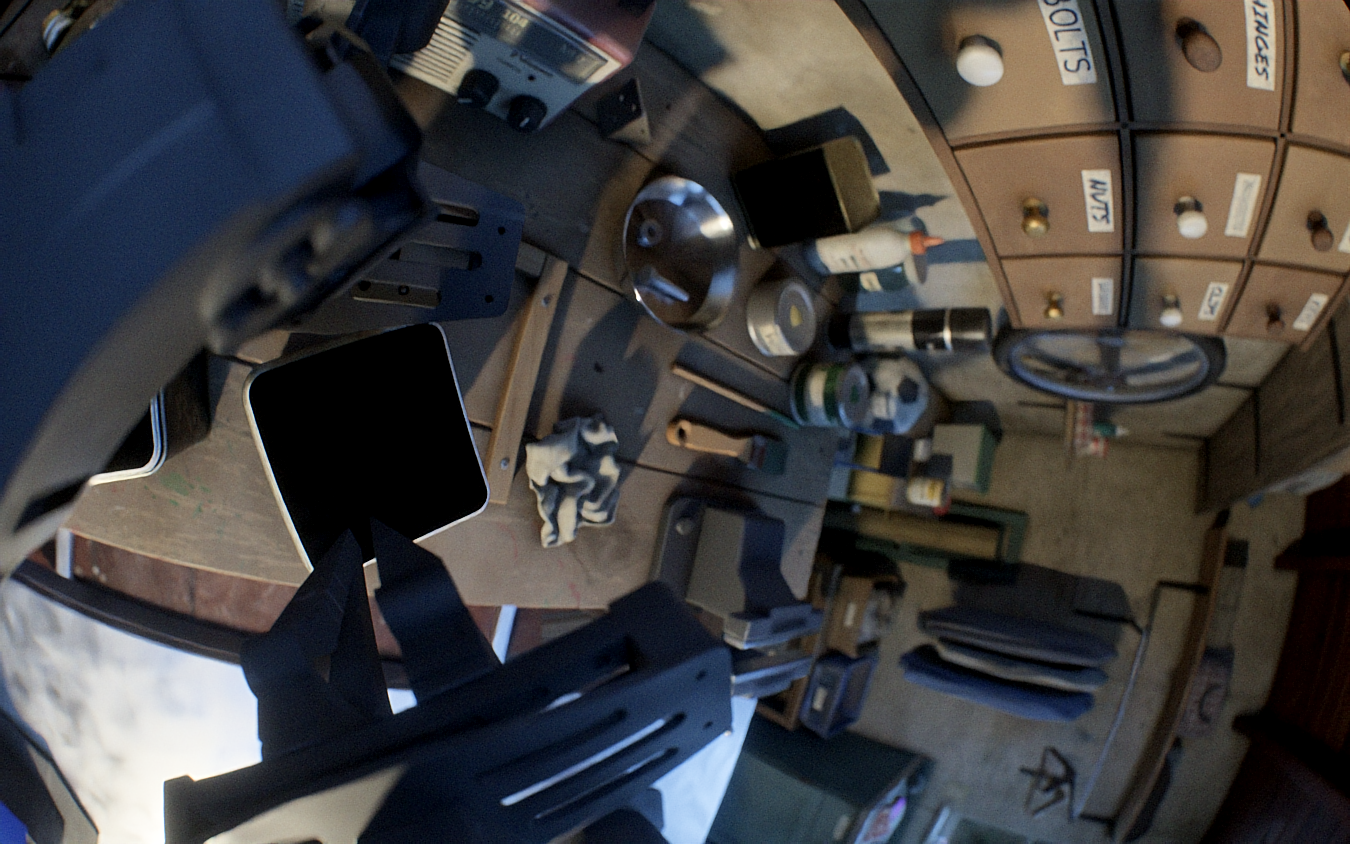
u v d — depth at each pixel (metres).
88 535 0.146
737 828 1.554
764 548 0.496
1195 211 0.192
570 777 0.086
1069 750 1.193
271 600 0.851
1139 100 0.158
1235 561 0.899
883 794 1.325
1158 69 0.127
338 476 0.180
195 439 0.185
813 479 0.690
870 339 0.637
